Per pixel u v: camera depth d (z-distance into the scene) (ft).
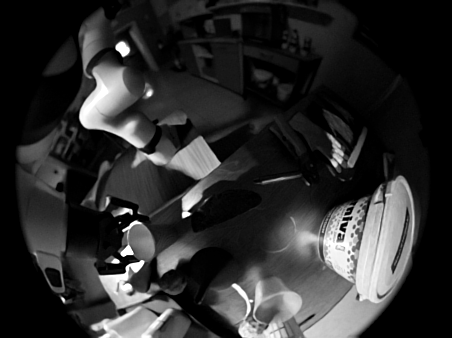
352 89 1.802
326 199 0.794
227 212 0.848
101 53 0.252
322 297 0.475
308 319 0.384
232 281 0.658
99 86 0.405
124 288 0.638
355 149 0.844
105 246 0.319
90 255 0.204
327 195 0.803
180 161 1.542
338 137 0.950
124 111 0.865
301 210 0.809
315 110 1.027
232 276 0.659
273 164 0.959
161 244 0.603
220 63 3.937
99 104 0.489
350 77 1.554
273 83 4.119
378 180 0.688
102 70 0.345
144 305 0.611
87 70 0.265
